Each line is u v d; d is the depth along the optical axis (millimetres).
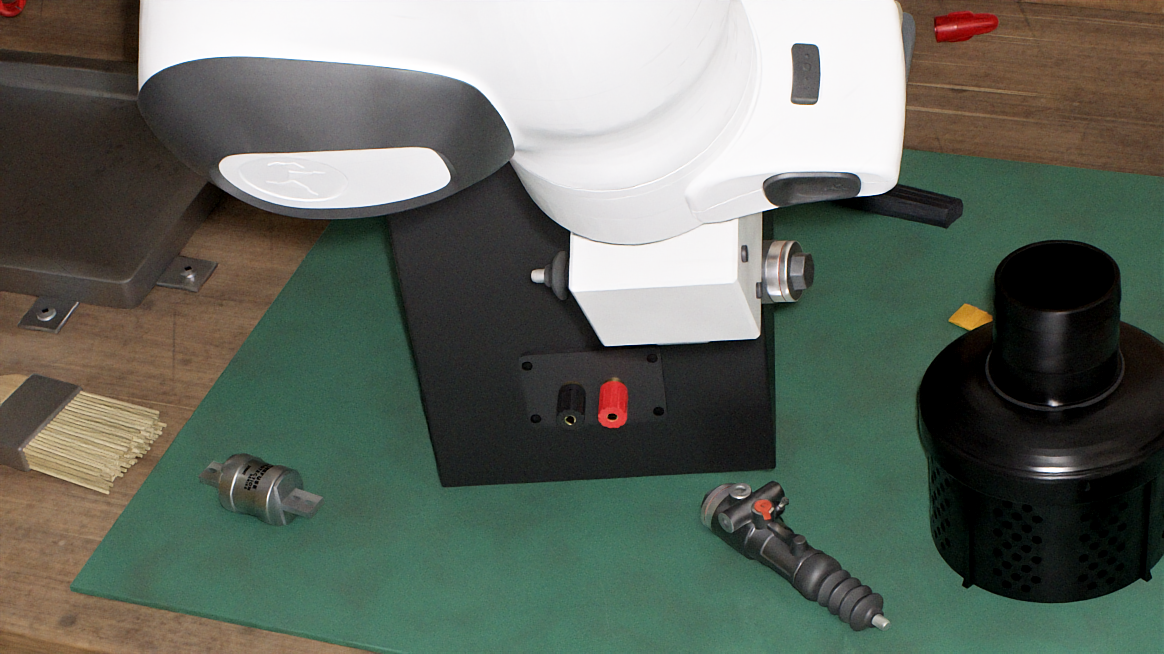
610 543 1168
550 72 711
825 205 1327
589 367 1145
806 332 1255
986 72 1400
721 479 1188
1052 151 1339
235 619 1169
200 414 1280
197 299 1357
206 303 1353
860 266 1286
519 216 1091
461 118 727
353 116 724
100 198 1432
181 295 1362
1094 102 1365
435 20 697
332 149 729
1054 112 1364
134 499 1240
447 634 1141
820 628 1109
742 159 792
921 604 1110
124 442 1255
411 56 715
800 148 794
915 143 1362
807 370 1235
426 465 1226
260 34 719
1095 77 1381
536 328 1135
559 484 1202
